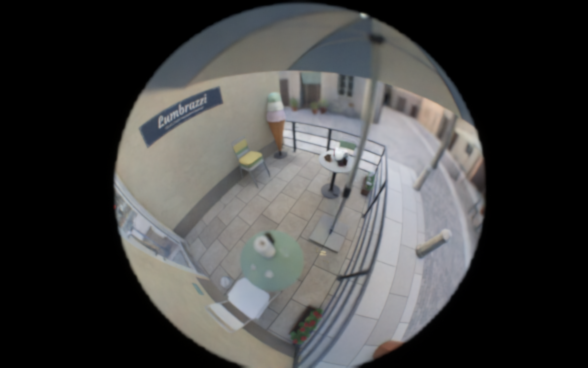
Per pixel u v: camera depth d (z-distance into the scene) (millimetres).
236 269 1489
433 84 363
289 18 202
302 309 1130
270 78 2146
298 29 321
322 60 826
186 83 379
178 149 1267
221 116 1728
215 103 1488
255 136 2701
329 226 1940
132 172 598
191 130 1349
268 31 288
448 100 351
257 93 2121
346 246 1741
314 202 2341
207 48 184
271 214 2182
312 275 1474
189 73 286
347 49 563
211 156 1909
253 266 927
